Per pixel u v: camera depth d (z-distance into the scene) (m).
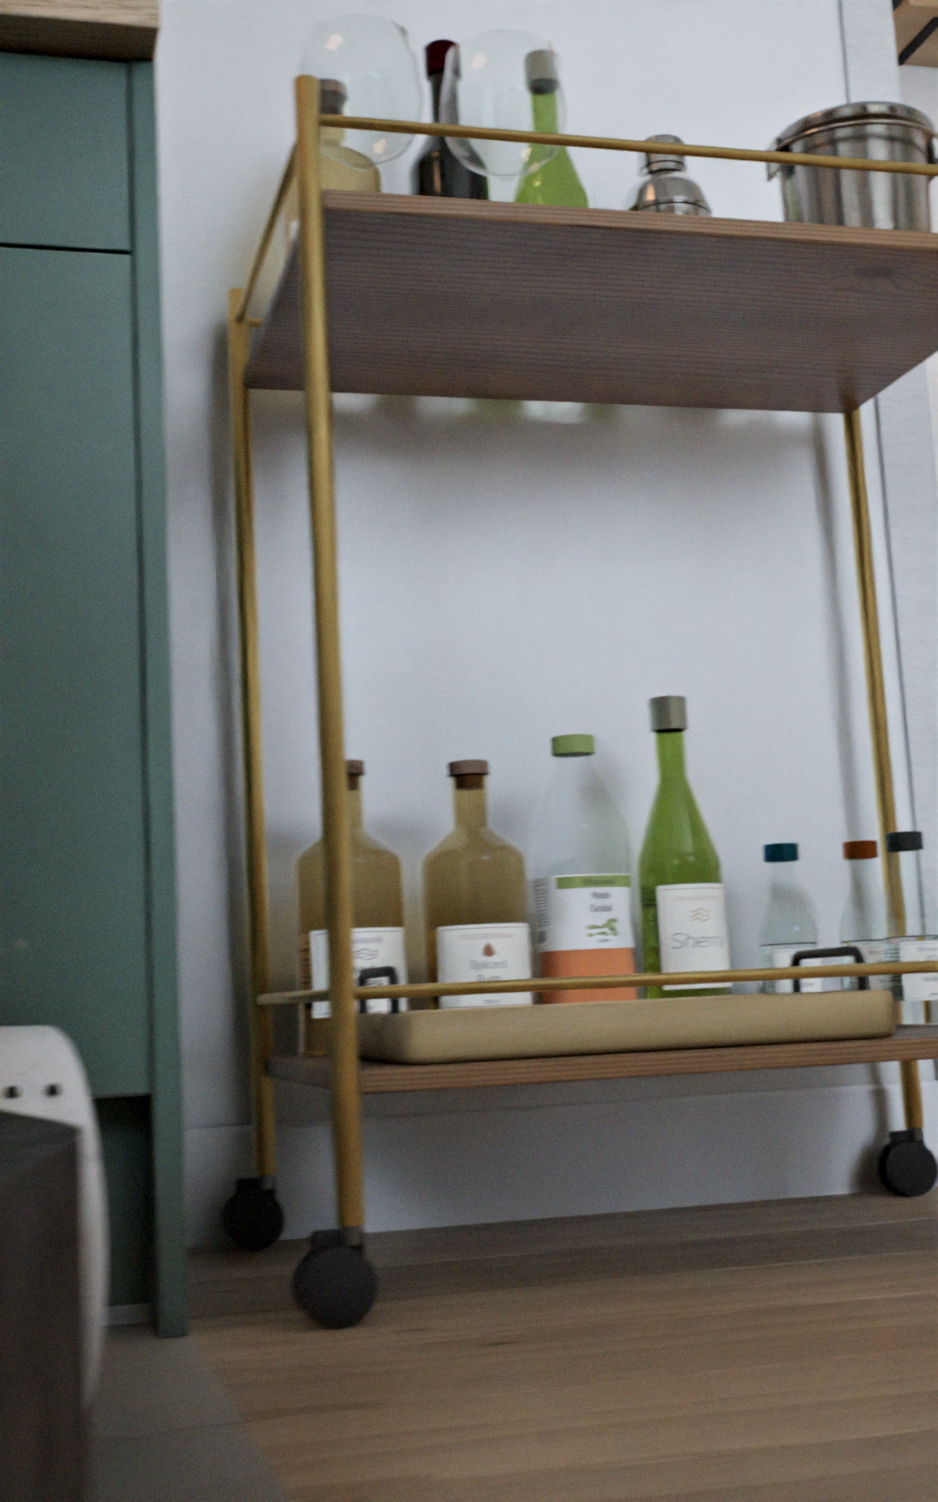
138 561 1.141
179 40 1.648
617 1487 0.703
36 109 1.172
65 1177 0.464
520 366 1.529
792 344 1.508
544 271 1.330
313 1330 1.071
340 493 1.616
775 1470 0.717
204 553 1.575
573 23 1.757
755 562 1.711
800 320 1.454
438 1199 1.526
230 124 1.648
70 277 1.159
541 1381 0.901
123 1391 0.924
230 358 1.555
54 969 1.085
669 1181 1.581
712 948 1.474
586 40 1.758
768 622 1.704
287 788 1.559
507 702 1.624
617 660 1.658
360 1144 1.103
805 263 1.338
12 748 1.101
